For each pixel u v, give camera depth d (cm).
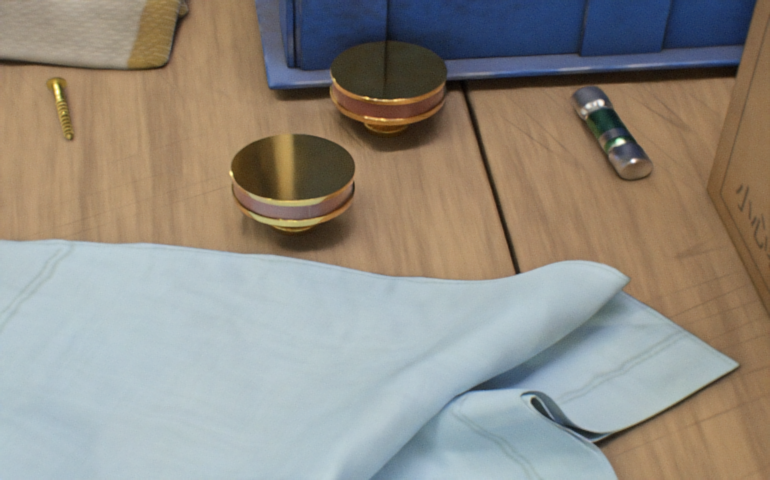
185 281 63.9
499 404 55.0
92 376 60.3
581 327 62.4
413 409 55.0
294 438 57.0
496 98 72.7
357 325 62.3
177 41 75.4
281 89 73.0
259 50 75.0
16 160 69.3
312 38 70.6
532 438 55.8
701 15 72.2
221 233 66.3
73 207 67.3
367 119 68.3
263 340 61.9
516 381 60.4
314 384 59.7
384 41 70.1
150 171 68.9
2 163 69.2
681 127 71.5
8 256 64.8
